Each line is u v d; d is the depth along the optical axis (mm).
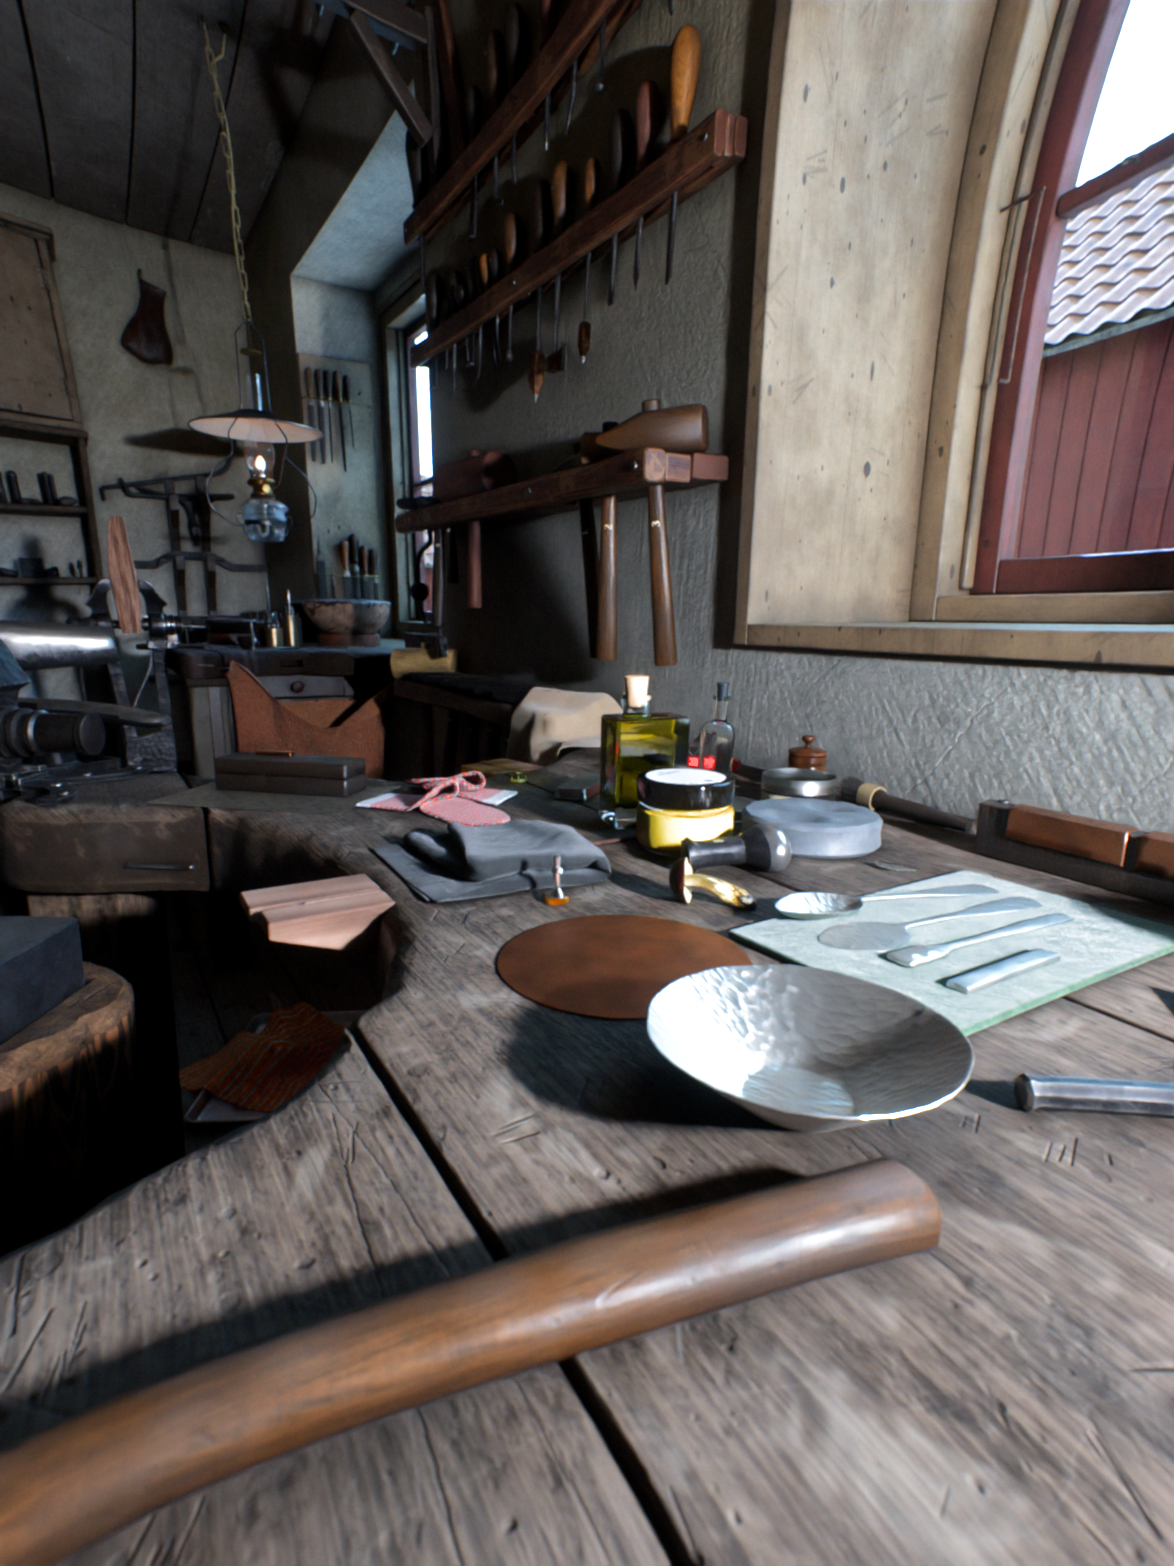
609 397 1478
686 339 1289
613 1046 448
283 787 1025
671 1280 267
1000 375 1280
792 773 1012
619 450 1223
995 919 624
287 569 3732
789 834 786
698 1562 218
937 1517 231
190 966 2518
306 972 2473
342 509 3364
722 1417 250
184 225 3574
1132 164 1146
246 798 1004
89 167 3241
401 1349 240
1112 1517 238
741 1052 428
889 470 1288
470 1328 247
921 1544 226
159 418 3785
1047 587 1247
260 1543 224
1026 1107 397
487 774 1204
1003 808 780
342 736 2440
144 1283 298
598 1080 417
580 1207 331
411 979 526
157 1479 218
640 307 1379
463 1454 240
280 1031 2087
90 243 3591
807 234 1138
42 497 3640
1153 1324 292
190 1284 297
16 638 1358
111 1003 743
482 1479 234
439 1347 242
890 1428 250
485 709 1703
